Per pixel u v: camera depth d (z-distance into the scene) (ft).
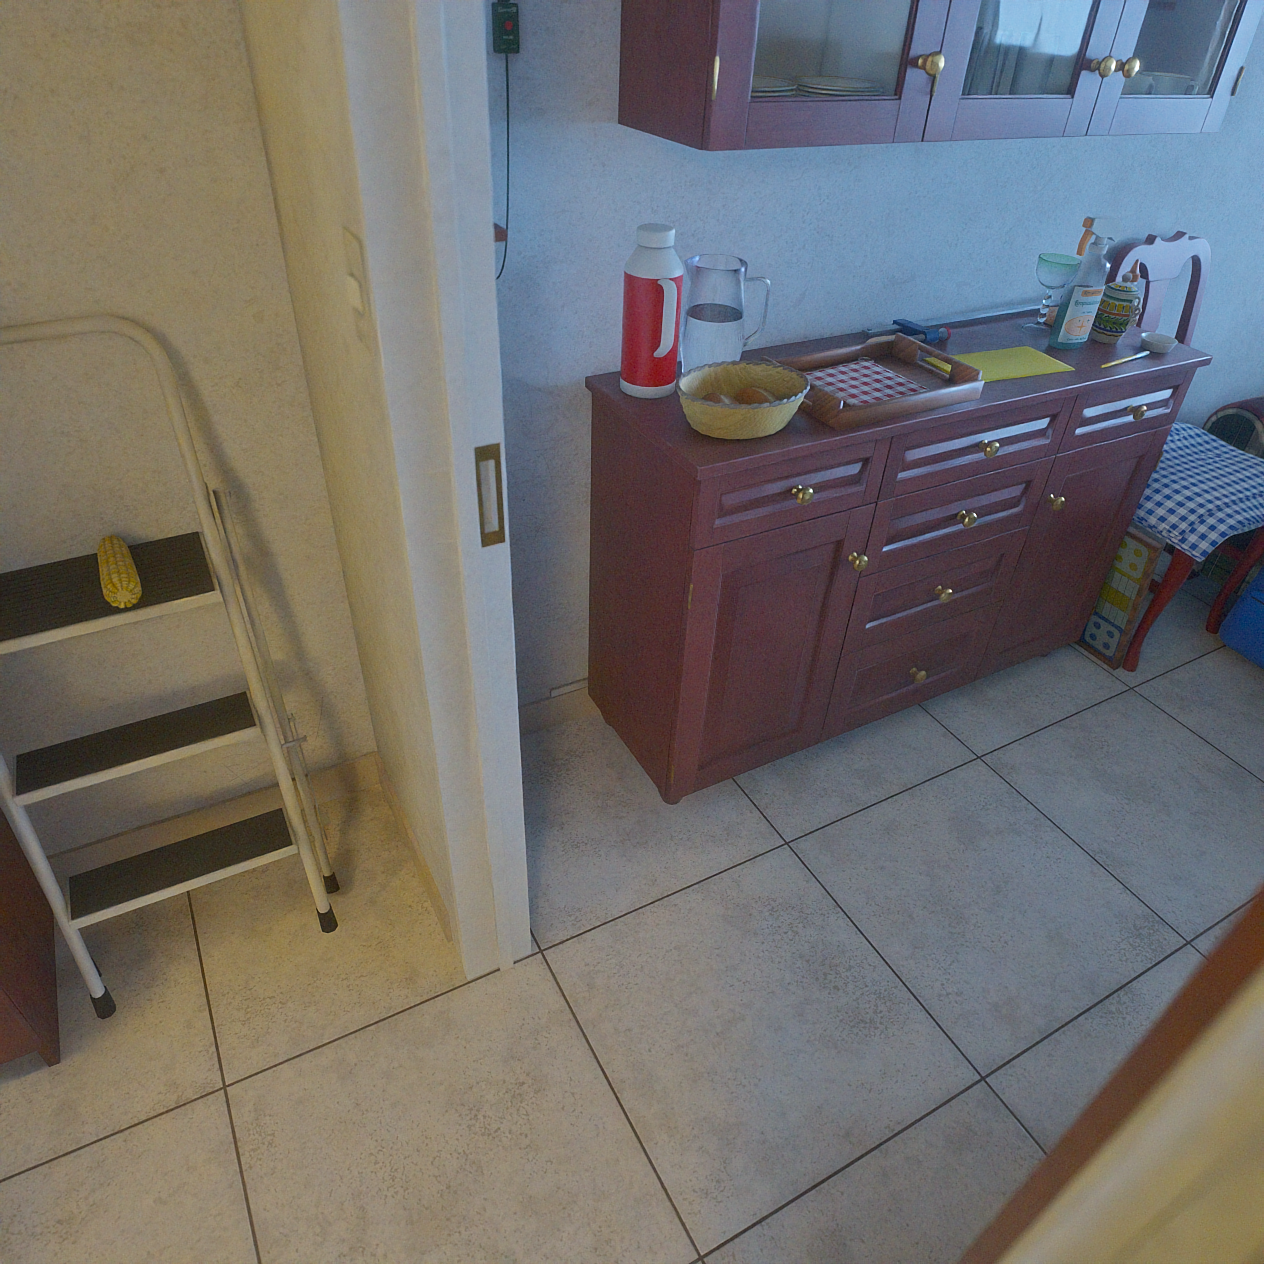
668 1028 5.062
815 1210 4.333
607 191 4.793
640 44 4.225
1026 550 6.484
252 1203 4.254
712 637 5.324
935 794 6.568
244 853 4.832
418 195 2.676
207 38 3.596
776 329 5.875
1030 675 7.713
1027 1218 1.798
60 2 3.310
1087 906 5.820
